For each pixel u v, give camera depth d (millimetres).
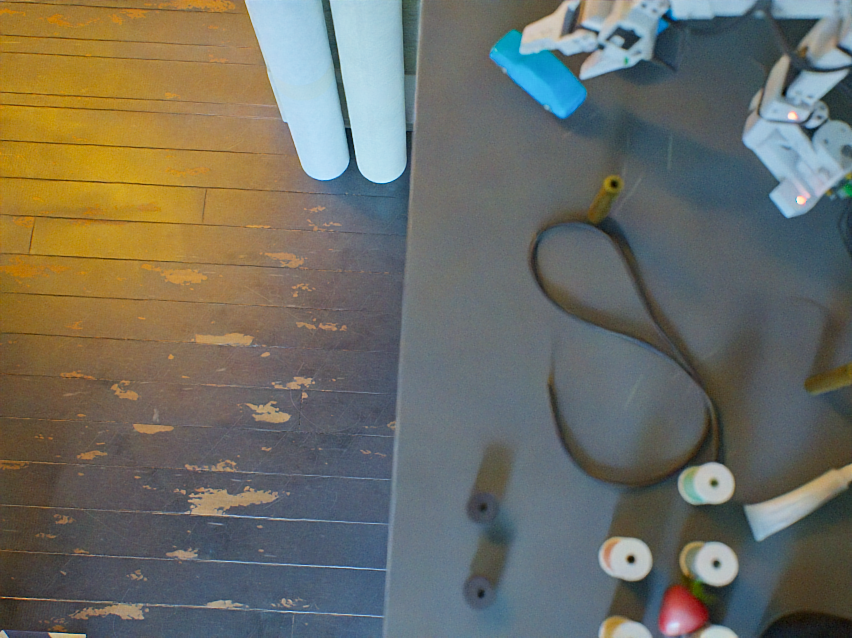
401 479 731
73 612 1515
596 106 819
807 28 842
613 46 687
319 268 1676
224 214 1702
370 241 1690
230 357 1630
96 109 1758
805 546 720
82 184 1716
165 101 1763
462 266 779
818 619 652
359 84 1340
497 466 734
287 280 1669
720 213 793
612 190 717
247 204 1708
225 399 1611
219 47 1794
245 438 1593
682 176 802
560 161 805
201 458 1583
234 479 1574
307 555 1542
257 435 1594
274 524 1555
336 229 1696
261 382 1619
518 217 791
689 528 723
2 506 1559
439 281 775
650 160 806
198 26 1806
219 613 1516
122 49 1791
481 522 707
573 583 711
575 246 784
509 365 756
